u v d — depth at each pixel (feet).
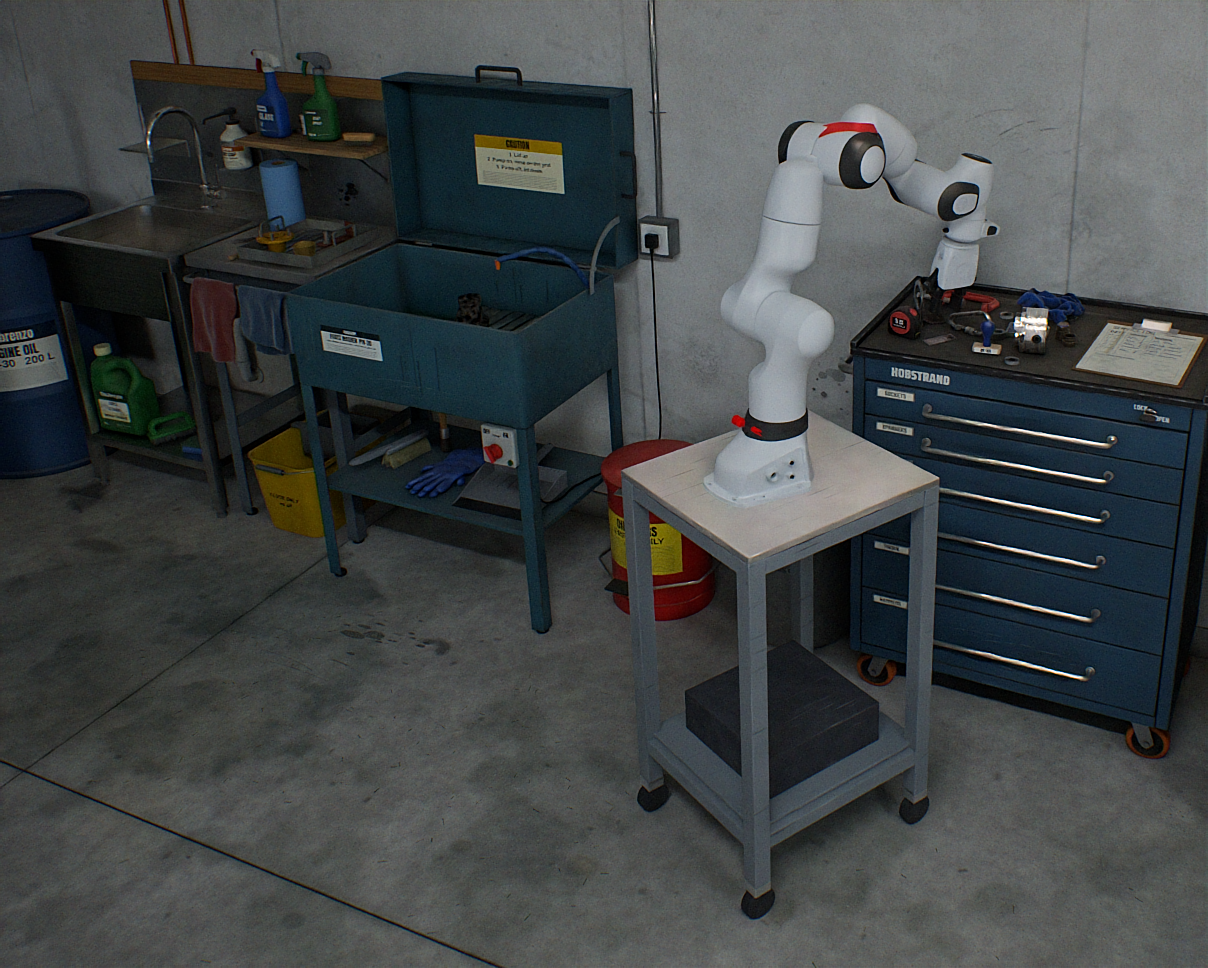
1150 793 9.672
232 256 12.517
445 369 11.073
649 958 8.406
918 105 10.582
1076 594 9.561
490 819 9.600
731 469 8.203
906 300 10.511
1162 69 9.663
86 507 14.120
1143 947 8.385
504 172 12.554
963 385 9.377
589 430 13.316
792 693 9.213
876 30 10.517
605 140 11.944
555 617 11.973
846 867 9.079
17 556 13.214
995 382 9.258
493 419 11.032
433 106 12.678
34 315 14.226
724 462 8.264
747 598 7.709
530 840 9.394
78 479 14.725
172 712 10.844
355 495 13.075
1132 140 9.937
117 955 8.538
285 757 10.290
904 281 11.185
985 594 9.767
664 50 11.419
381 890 8.995
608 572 11.853
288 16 13.146
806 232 7.835
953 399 9.444
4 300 14.056
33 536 13.576
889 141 8.172
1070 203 10.317
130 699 11.019
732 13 11.015
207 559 13.066
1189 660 10.785
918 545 8.569
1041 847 9.204
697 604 11.946
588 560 12.864
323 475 12.260
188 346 13.065
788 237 7.820
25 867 9.278
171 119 14.287
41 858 9.355
